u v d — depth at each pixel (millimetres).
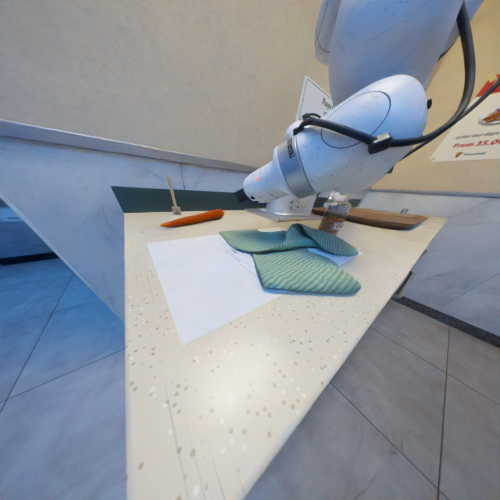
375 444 524
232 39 307
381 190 1101
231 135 406
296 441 517
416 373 749
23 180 262
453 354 858
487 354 873
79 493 405
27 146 246
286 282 114
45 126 245
